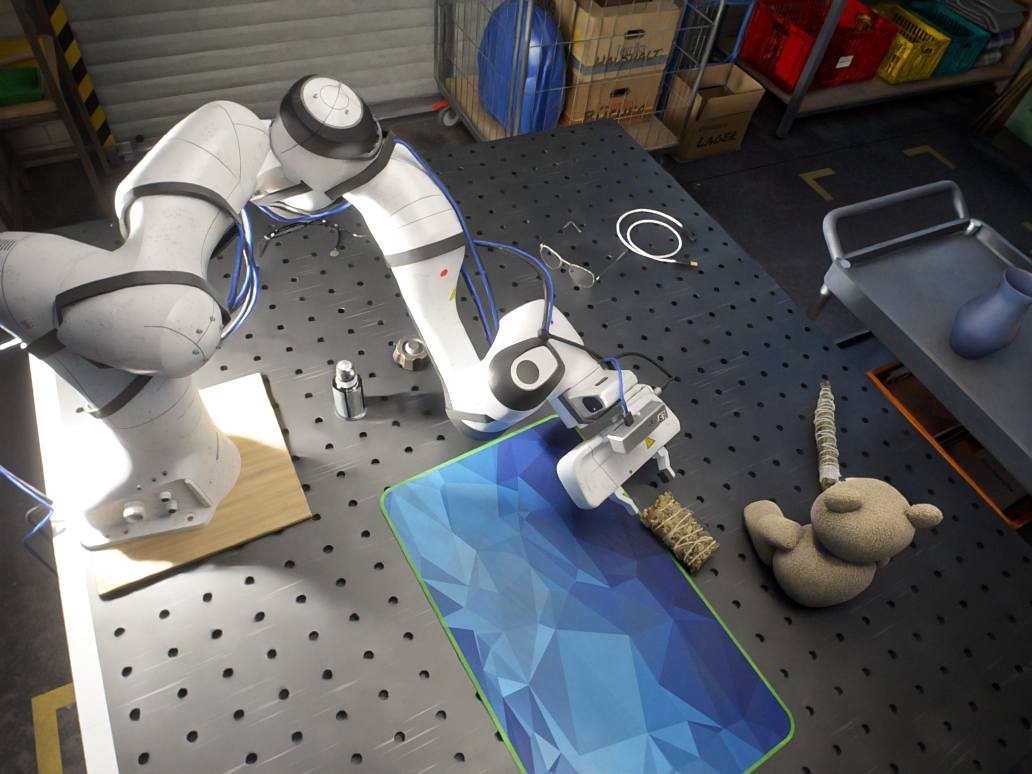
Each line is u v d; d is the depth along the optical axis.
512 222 1.366
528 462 1.023
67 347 0.649
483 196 1.408
